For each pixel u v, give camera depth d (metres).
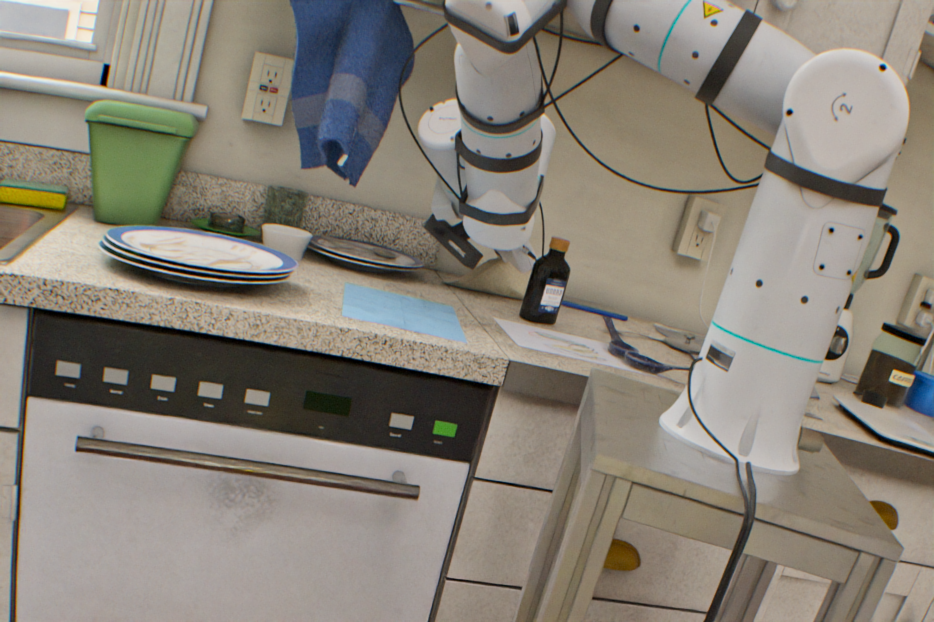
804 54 0.918
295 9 1.255
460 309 1.476
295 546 1.344
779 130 0.890
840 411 1.639
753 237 0.926
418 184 1.678
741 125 1.752
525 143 1.189
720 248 1.877
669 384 1.402
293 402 1.233
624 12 0.930
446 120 1.348
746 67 0.913
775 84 0.921
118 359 1.145
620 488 0.890
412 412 1.281
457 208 1.491
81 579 1.286
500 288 1.665
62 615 1.305
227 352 1.178
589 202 1.769
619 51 0.990
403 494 1.278
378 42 1.317
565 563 0.926
